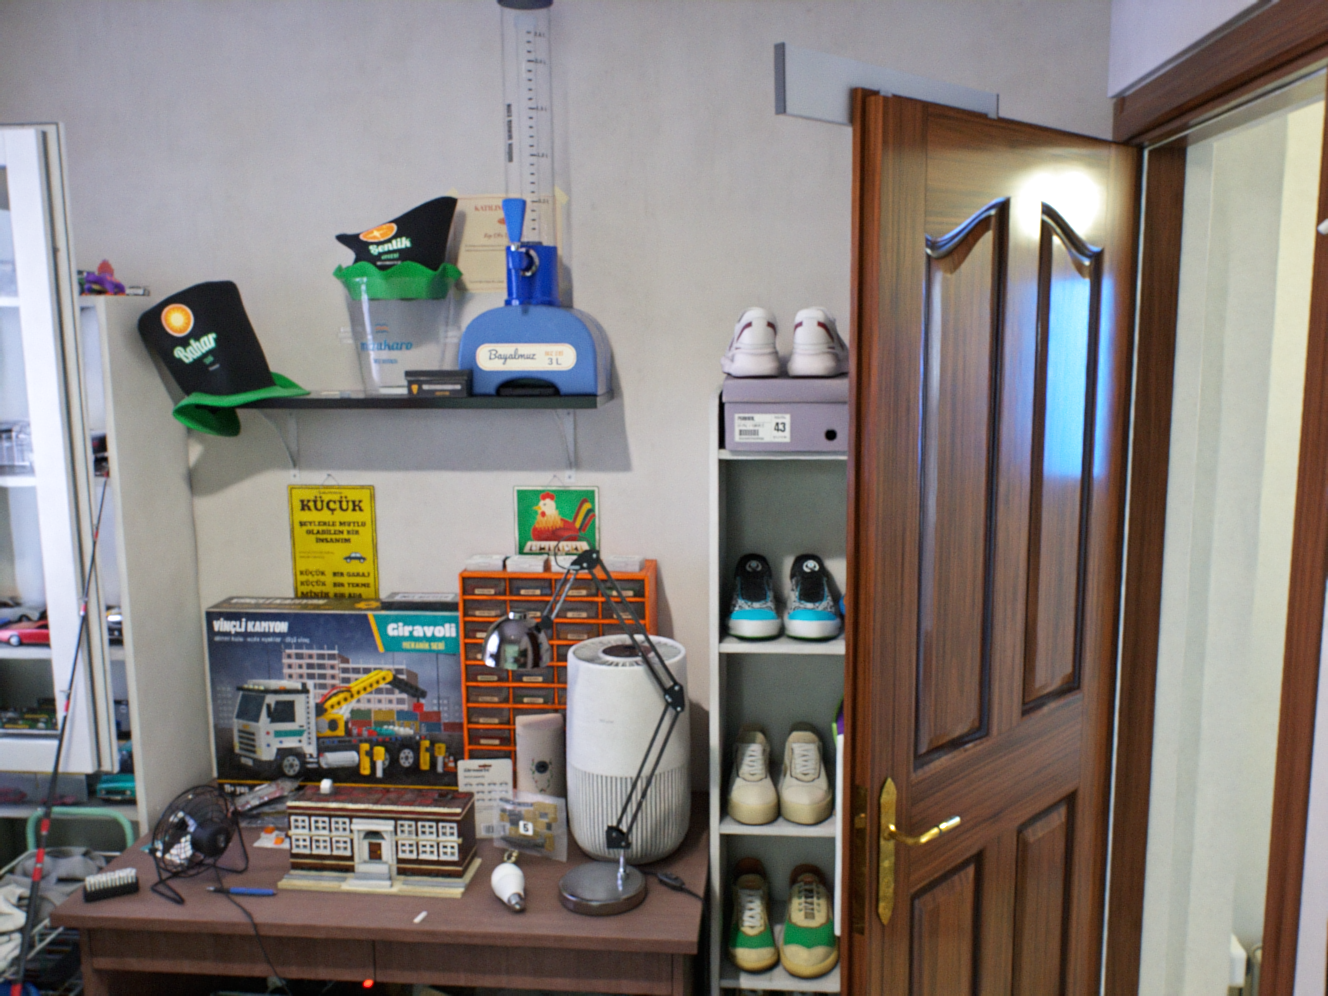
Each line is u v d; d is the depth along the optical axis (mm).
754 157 2422
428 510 2605
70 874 2344
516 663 2058
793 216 2432
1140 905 2487
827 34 2371
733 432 2147
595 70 2425
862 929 1844
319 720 2565
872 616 1761
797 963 2335
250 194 2533
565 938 2025
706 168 2434
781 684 2574
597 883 2142
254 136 2513
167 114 2523
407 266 2301
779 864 2639
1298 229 2587
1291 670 1495
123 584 2383
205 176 2536
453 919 2079
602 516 2570
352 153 2498
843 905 1849
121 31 2505
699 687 2609
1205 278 2288
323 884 2191
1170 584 2385
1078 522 2218
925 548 1858
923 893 1970
